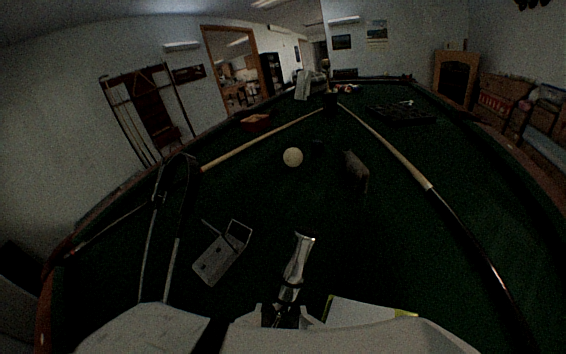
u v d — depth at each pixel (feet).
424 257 0.576
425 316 0.376
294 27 12.741
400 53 6.633
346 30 7.247
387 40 6.553
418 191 0.910
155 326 0.176
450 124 1.557
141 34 4.029
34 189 1.896
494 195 0.630
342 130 1.929
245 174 1.538
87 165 3.466
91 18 2.179
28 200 1.706
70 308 0.440
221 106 8.653
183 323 0.209
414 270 0.549
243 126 2.610
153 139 5.414
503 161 0.687
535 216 0.353
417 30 5.383
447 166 1.003
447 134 1.381
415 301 0.441
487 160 0.887
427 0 4.102
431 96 2.314
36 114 1.766
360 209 0.935
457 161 1.009
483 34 2.917
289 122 2.553
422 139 1.409
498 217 0.516
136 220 1.254
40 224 1.985
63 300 0.411
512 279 0.262
